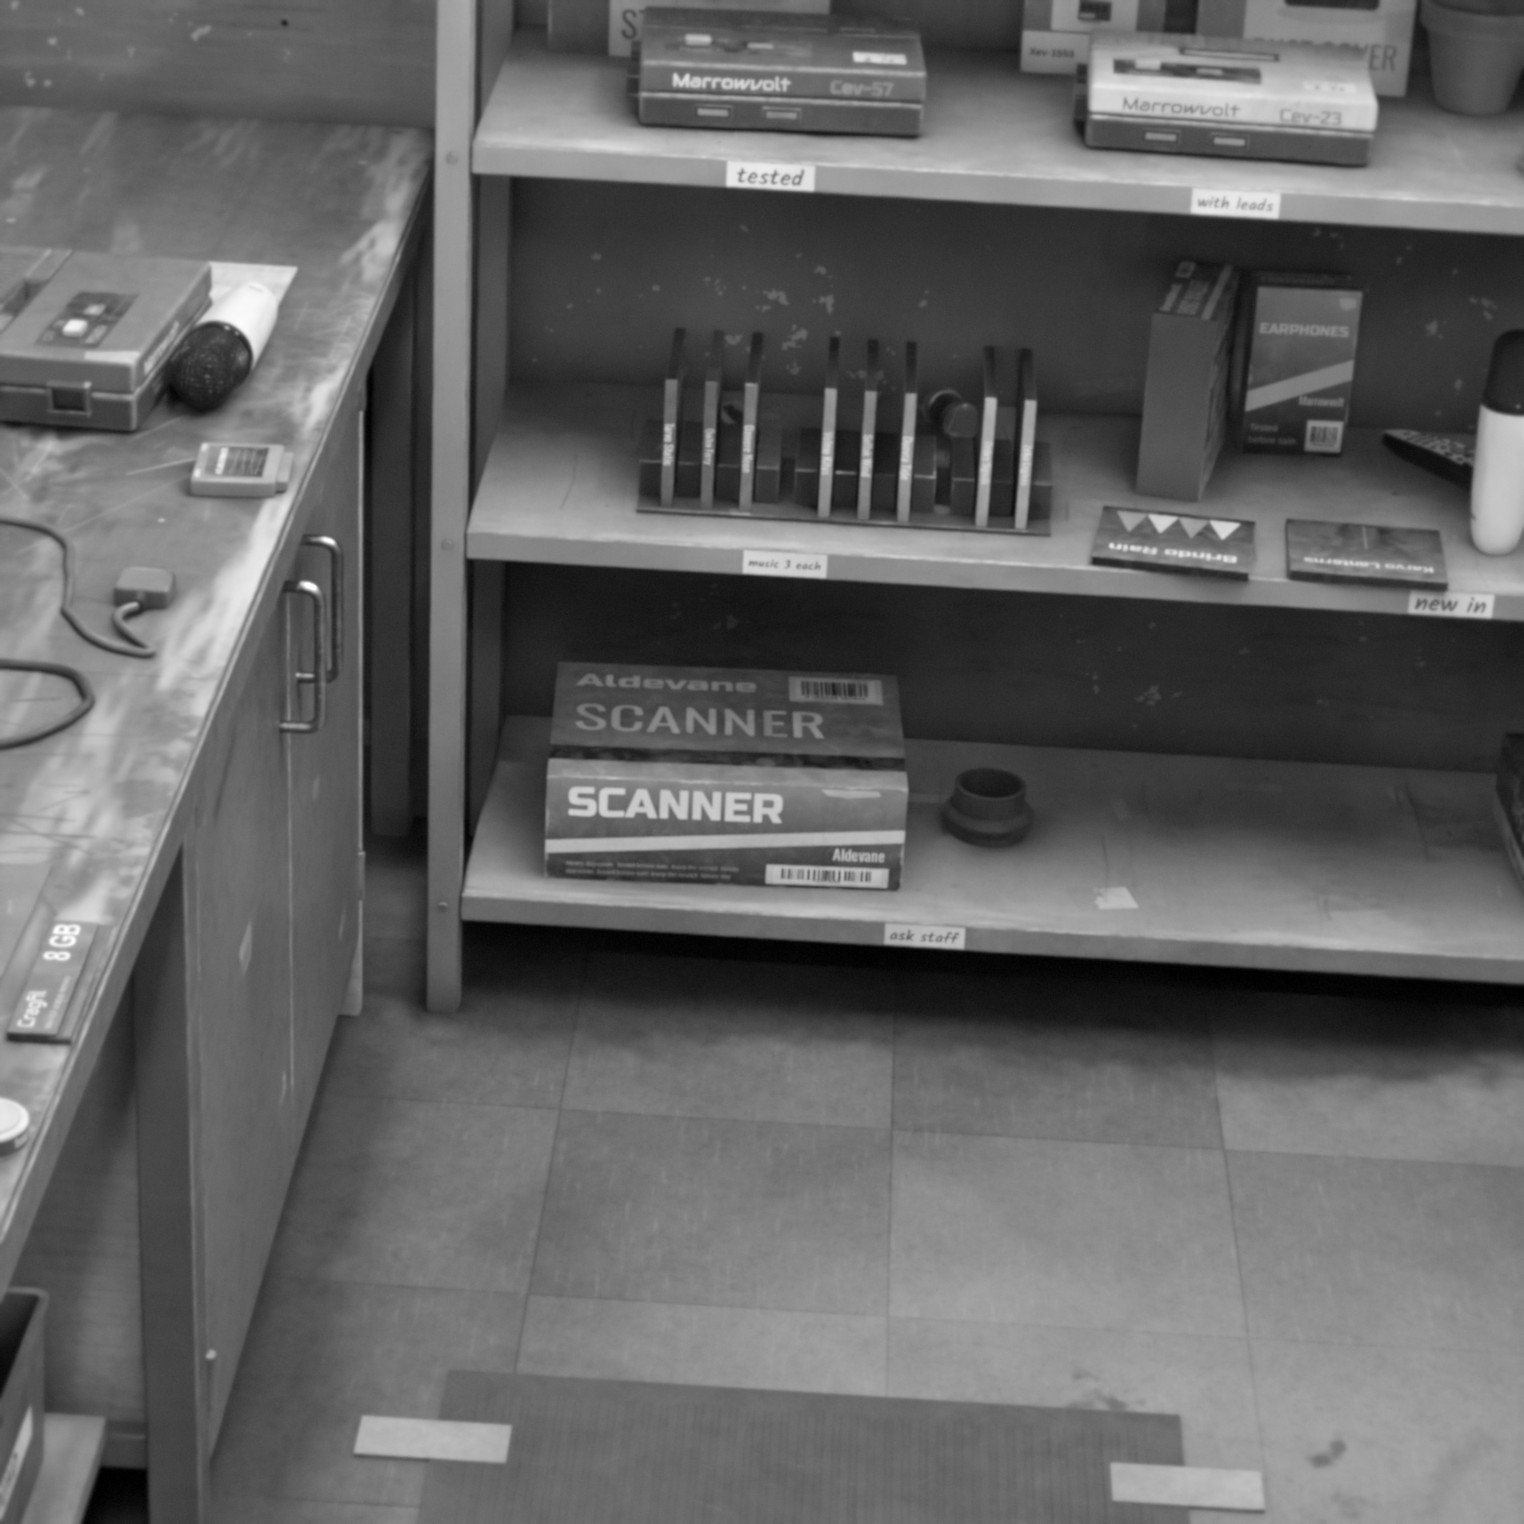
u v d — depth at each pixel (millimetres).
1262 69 3377
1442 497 3620
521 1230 3315
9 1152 1979
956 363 3777
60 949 2172
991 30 3629
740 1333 3189
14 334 2929
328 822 3321
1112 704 3932
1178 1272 3304
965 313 3754
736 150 3290
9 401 2912
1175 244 3714
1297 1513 3000
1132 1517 2979
